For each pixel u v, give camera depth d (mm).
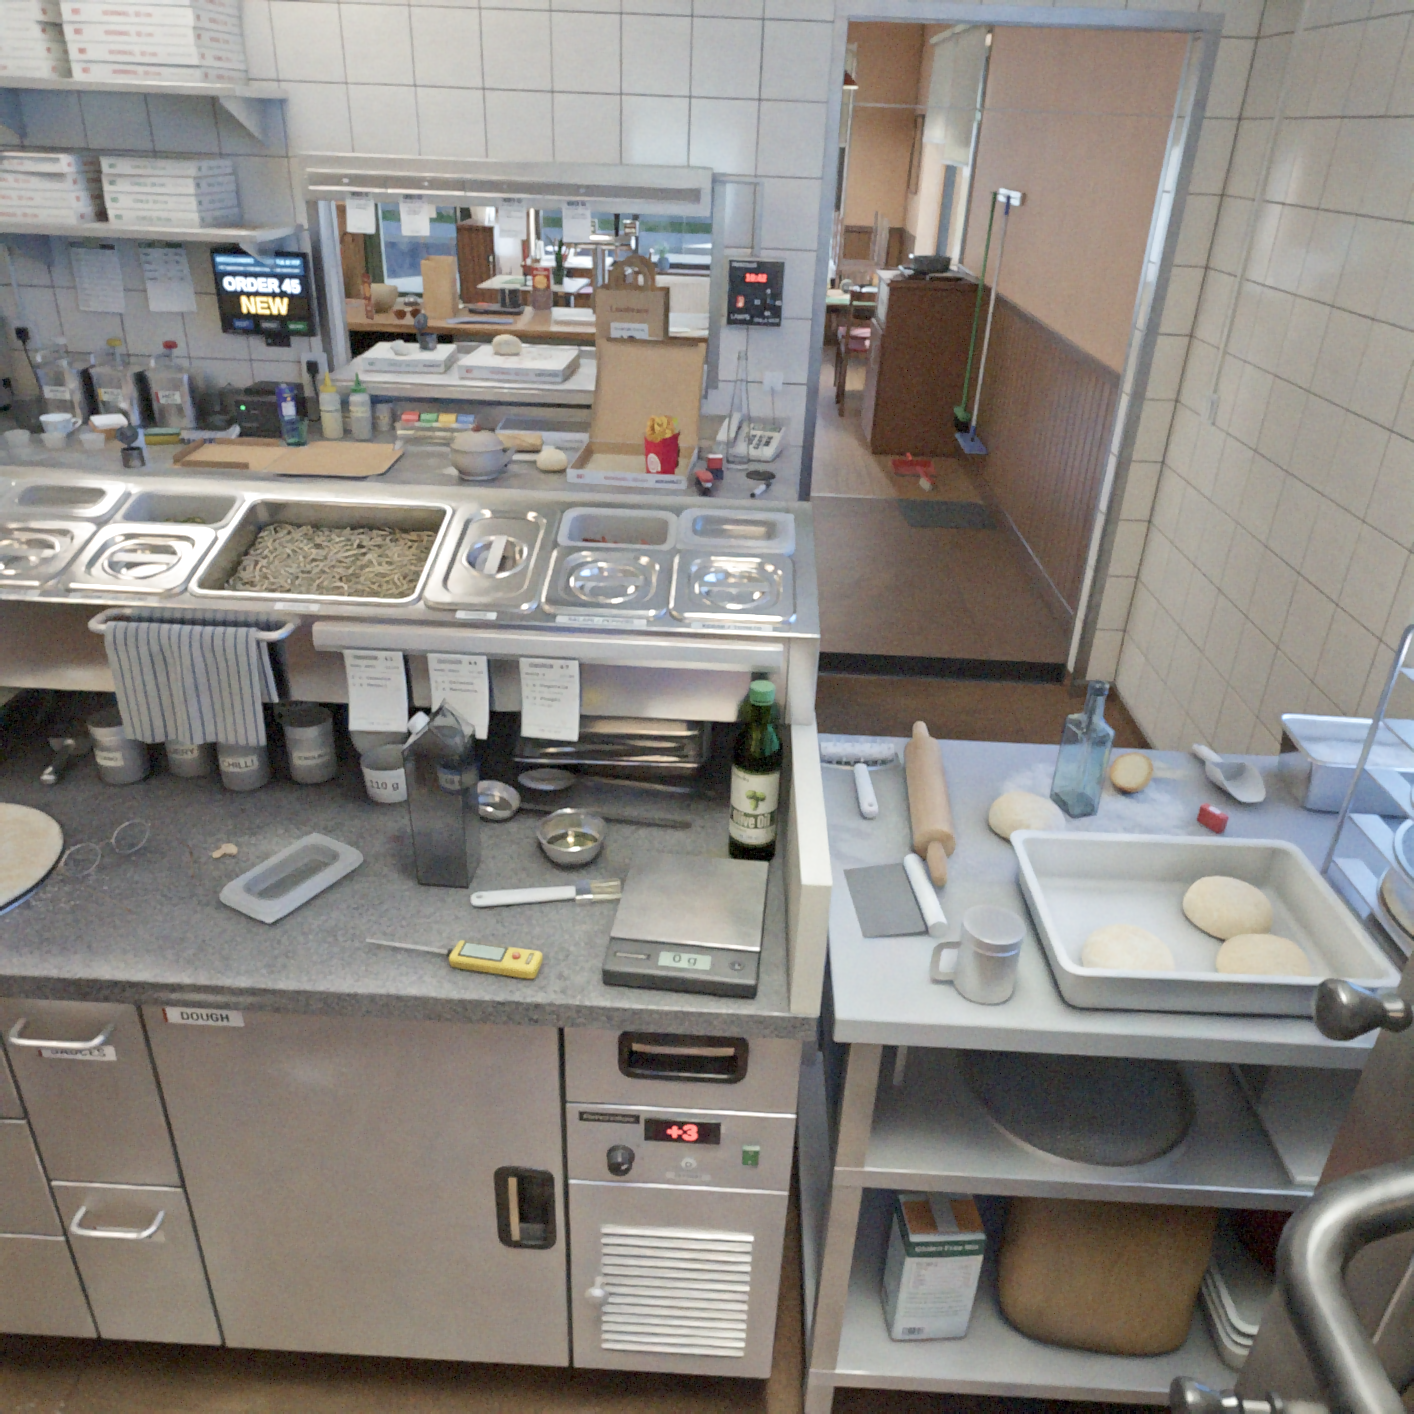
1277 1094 1601
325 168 3245
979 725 3881
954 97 7625
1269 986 1322
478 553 1655
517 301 5704
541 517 1700
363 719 1567
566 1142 1528
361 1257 1594
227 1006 1355
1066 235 4926
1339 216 2654
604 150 3319
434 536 1749
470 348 5387
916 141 9415
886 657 4186
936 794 1672
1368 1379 483
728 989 1342
